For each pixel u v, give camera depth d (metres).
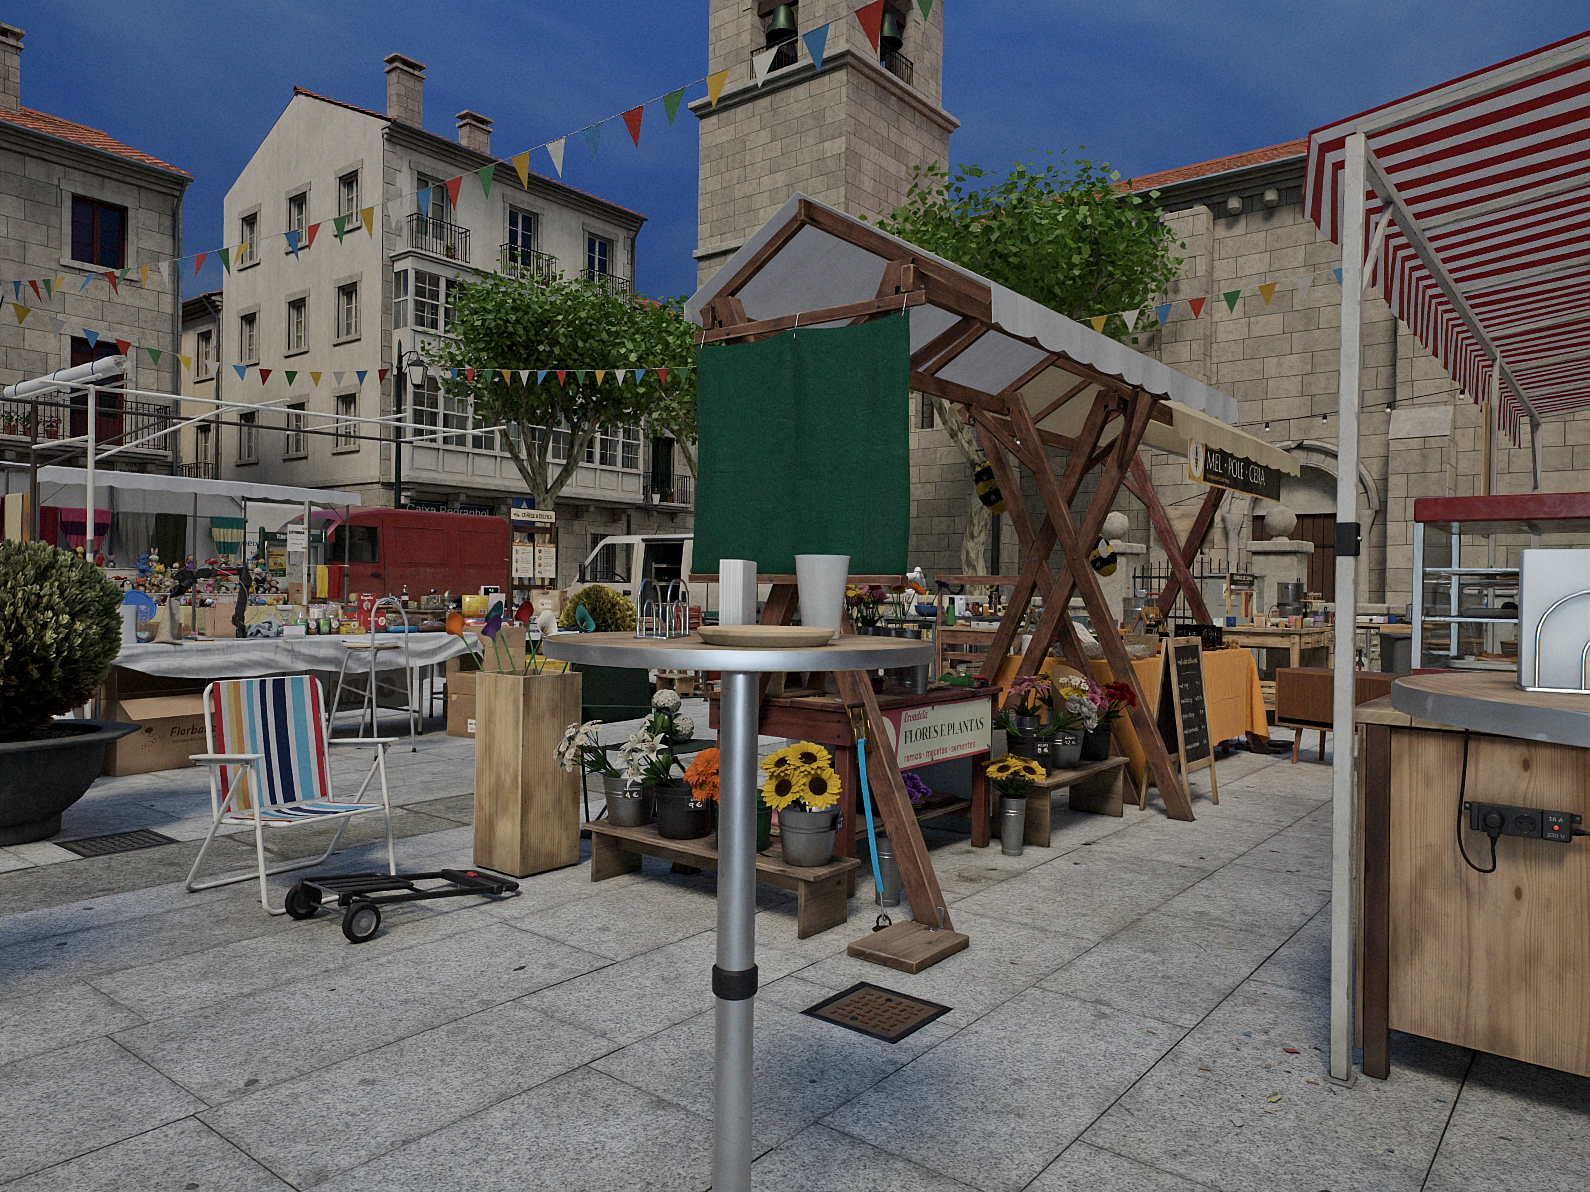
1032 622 6.565
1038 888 4.172
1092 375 6.025
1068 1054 2.688
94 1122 2.300
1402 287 3.573
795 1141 2.245
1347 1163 2.210
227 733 4.004
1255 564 13.906
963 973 3.237
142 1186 2.063
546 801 4.267
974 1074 2.567
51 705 4.745
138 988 3.041
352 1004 2.938
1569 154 2.816
